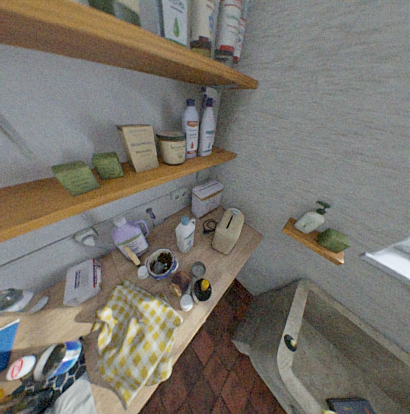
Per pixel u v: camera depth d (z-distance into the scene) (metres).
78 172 0.291
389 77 0.307
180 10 0.288
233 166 0.799
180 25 0.304
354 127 0.384
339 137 0.416
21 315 0.465
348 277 0.571
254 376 0.902
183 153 0.491
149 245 0.732
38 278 0.516
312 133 0.462
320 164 0.483
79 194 0.314
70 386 0.357
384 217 0.414
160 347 0.386
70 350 0.351
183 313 0.505
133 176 0.412
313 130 0.457
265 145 0.604
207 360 0.949
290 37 0.401
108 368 0.356
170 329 0.422
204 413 0.777
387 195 0.391
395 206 0.387
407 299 0.451
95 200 0.310
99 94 0.356
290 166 0.562
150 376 0.379
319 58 0.377
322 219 0.500
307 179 0.535
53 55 0.272
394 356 0.505
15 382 0.354
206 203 0.854
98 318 0.469
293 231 0.574
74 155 0.390
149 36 0.219
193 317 0.497
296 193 0.591
